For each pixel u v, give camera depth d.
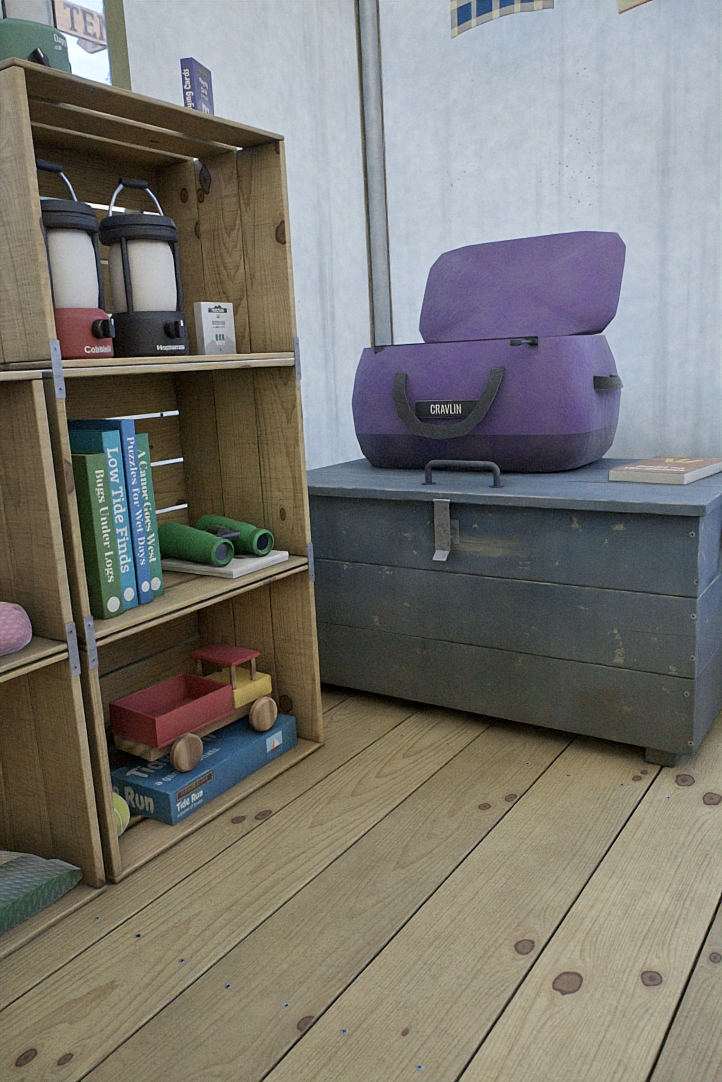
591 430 1.540
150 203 1.391
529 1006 0.854
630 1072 0.771
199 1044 0.828
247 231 1.315
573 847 1.123
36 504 0.981
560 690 1.384
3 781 1.144
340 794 1.291
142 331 1.154
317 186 1.917
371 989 0.889
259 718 1.364
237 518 1.445
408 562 1.496
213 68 1.637
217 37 1.642
